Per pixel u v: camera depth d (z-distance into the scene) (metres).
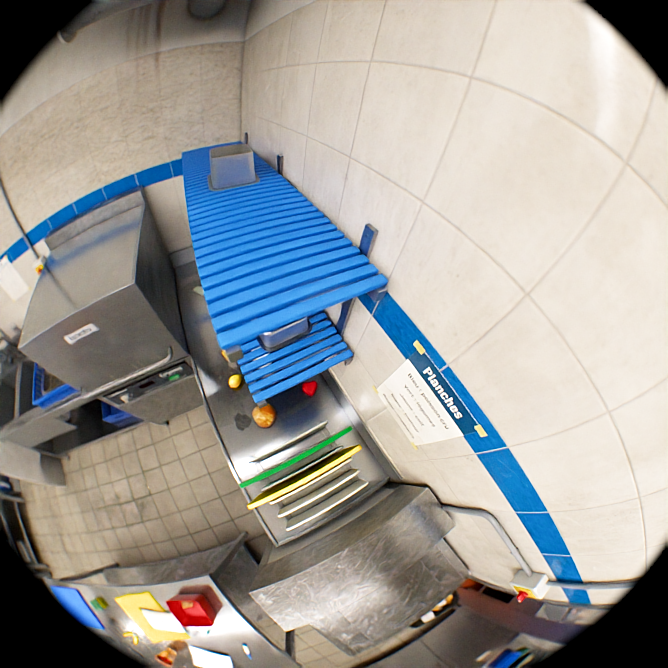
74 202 0.570
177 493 1.169
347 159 0.403
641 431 0.088
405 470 0.700
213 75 0.584
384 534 0.468
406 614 0.352
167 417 1.328
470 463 0.399
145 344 0.759
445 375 0.400
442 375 0.406
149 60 0.338
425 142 0.254
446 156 0.241
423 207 0.312
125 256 0.612
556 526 0.192
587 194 0.118
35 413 0.486
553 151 0.128
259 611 0.604
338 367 0.879
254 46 0.462
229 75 0.624
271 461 0.801
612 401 0.135
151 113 0.561
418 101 0.224
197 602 0.292
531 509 0.255
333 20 0.211
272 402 0.949
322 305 0.367
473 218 0.252
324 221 0.514
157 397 1.086
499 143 0.175
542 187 0.159
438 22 0.115
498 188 0.205
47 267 0.500
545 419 0.231
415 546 0.444
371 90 0.270
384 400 0.646
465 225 0.266
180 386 1.150
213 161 0.491
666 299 0.064
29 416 0.448
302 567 0.398
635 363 0.107
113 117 0.443
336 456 0.709
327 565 0.395
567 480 0.190
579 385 0.179
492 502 0.355
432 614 0.532
